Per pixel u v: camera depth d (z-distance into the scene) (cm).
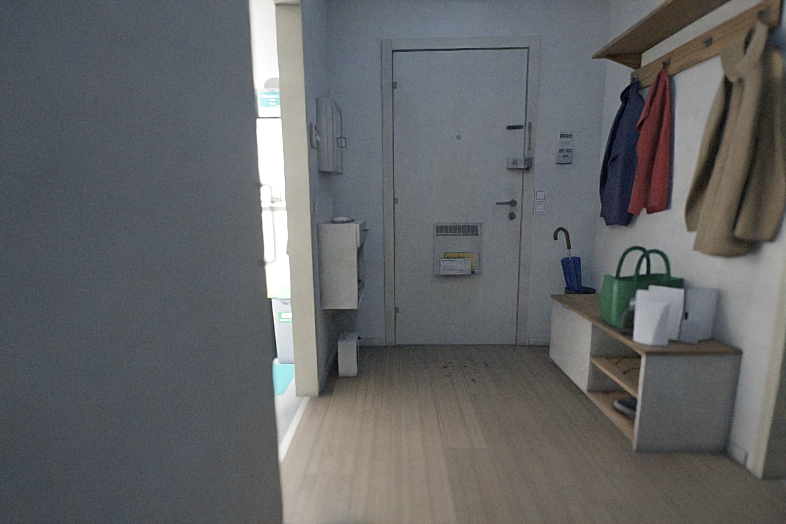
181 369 69.5
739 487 142.8
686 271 185.5
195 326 74.5
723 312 164.5
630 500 137.6
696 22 177.5
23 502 39.8
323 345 232.5
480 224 272.7
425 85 258.9
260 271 110.4
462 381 230.5
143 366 59.1
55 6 44.1
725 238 146.8
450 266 269.3
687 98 183.7
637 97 214.4
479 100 259.6
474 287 280.6
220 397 84.7
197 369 75.1
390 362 259.1
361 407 202.8
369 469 155.6
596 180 266.2
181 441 69.2
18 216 39.6
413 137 264.5
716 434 161.6
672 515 130.7
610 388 205.3
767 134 139.8
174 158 67.9
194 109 74.7
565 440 172.6
